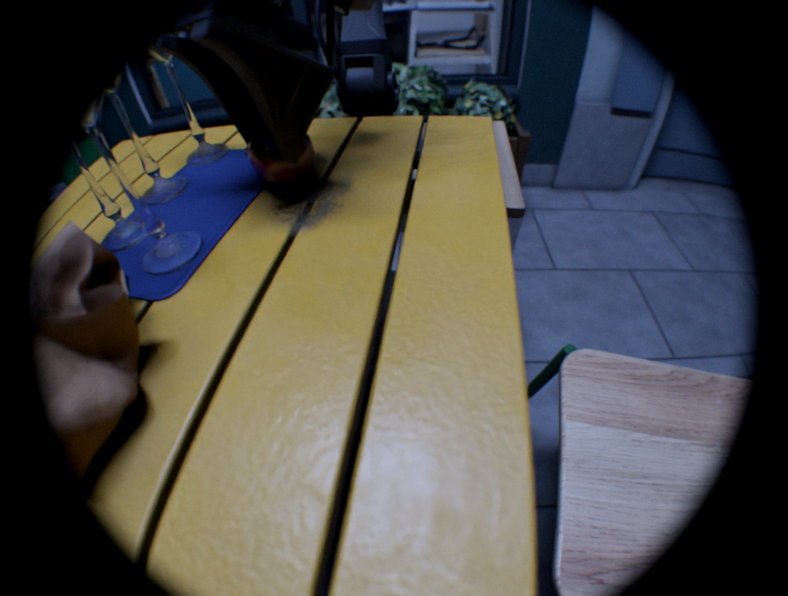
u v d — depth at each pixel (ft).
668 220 4.405
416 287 0.678
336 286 0.696
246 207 0.923
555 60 3.644
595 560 0.974
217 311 0.674
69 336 0.450
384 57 1.282
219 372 0.595
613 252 4.028
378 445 0.479
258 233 0.841
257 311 0.668
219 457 0.479
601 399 1.352
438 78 3.400
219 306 0.683
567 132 4.345
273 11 0.593
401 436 0.486
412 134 1.170
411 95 3.201
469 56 4.752
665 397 1.322
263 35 0.564
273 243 0.808
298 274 0.729
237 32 0.526
